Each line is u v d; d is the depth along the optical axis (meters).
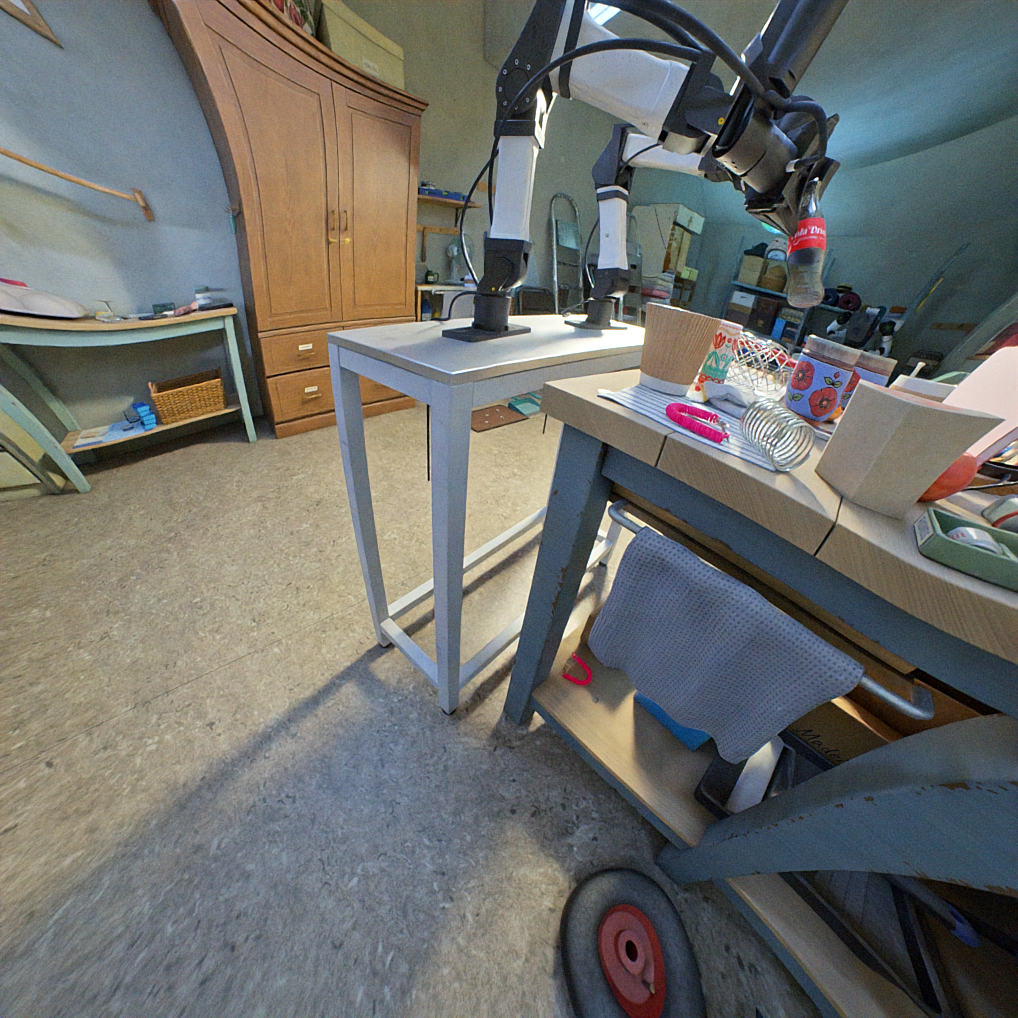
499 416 2.657
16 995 0.502
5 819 0.620
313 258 1.708
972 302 3.143
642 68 0.361
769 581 0.403
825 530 0.269
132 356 1.653
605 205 0.729
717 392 0.457
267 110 1.241
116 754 0.697
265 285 1.626
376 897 0.580
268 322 1.735
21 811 0.626
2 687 0.790
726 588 0.349
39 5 1.193
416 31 1.711
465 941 0.542
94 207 1.345
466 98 2.032
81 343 1.262
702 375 0.512
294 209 1.504
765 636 0.327
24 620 0.933
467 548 1.498
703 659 0.392
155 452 1.879
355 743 0.844
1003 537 0.238
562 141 2.660
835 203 3.399
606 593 1.368
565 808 0.769
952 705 0.631
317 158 1.432
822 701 0.295
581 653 0.921
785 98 0.356
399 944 0.530
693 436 0.363
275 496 1.646
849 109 2.433
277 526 1.477
